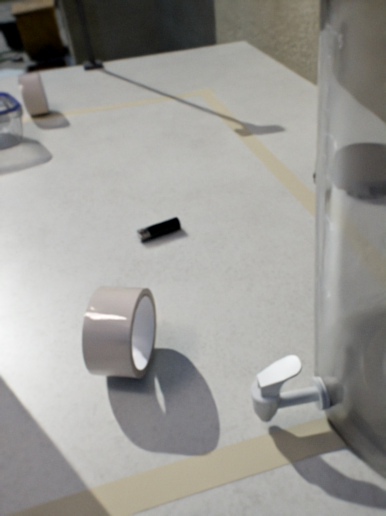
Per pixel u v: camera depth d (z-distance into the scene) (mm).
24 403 491
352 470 407
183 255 674
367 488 395
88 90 1330
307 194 782
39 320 589
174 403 474
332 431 437
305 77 1477
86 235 737
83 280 647
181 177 870
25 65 5101
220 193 810
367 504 385
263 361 508
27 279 659
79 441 450
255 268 637
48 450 446
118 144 1014
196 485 407
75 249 708
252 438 437
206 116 1104
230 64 1423
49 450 446
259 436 438
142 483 412
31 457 442
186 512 391
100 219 773
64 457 439
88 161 956
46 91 1350
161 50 3643
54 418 473
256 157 910
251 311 570
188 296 602
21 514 401
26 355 544
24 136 1089
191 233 718
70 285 640
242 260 653
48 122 1150
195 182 850
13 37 5701
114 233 736
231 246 682
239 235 703
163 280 632
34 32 5105
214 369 504
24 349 552
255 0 1716
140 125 1092
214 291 606
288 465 415
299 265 634
